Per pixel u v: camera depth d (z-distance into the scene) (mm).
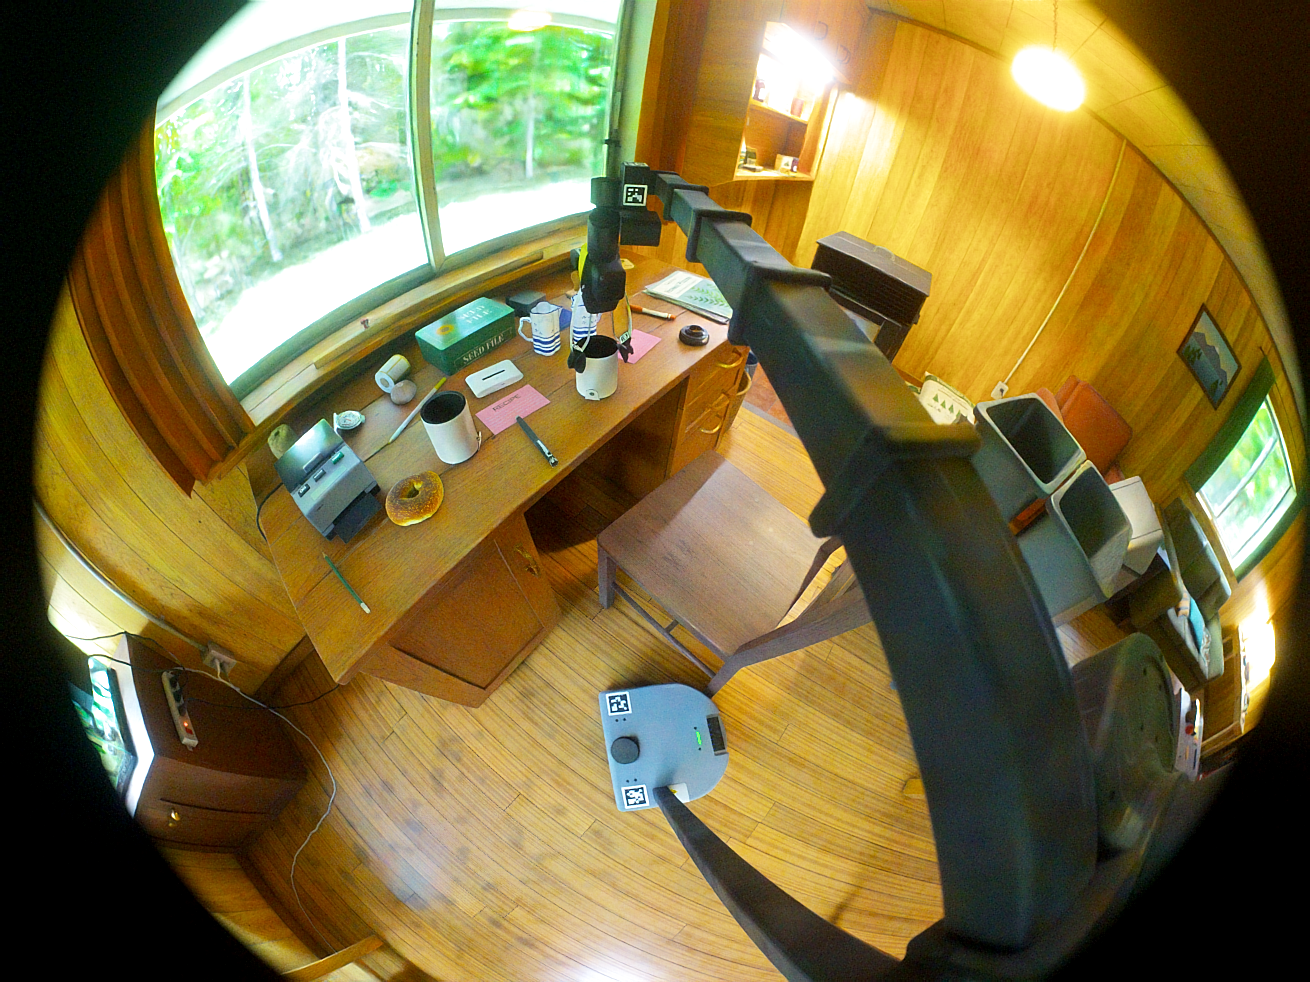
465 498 570
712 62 869
